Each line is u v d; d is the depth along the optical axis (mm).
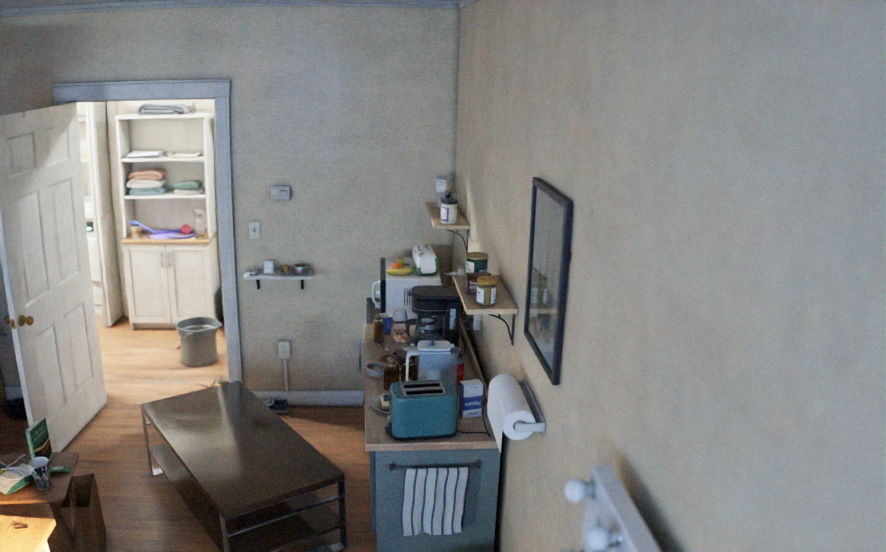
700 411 1201
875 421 742
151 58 4205
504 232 2976
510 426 2294
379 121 4453
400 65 4371
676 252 1308
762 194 1003
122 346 5737
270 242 4596
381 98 4415
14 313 3630
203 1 4126
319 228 4602
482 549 3015
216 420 3773
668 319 1344
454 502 2858
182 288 6011
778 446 948
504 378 2512
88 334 4508
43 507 3581
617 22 1596
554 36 2152
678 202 1298
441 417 2828
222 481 3225
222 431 3665
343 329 4803
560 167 2114
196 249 5925
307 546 3472
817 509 843
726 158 1111
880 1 717
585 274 1875
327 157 4483
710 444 1158
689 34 1227
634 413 1513
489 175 3328
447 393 2837
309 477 3300
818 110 856
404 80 4398
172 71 4240
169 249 5901
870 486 742
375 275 4722
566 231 1997
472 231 3862
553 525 2159
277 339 4780
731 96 1087
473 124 3807
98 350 4653
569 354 2021
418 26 4315
